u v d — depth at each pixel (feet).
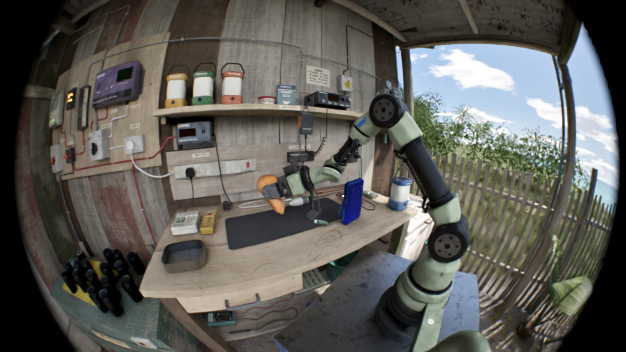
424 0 1.773
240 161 2.401
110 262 0.853
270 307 2.198
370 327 0.847
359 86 3.510
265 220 2.065
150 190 1.803
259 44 2.266
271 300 2.350
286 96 2.330
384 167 4.498
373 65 3.619
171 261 1.020
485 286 2.265
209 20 1.682
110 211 1.292
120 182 1.434
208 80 1.639
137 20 0.841
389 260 1.637
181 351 0.684
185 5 1.306
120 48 0.836
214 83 2.087
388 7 2.451
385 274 1.429
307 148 3.075
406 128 0.781
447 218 0.640
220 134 2.322
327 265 2.994
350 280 1.402
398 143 0.828
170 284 0.776
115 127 1.214
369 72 3.589
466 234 0.552
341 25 2.932
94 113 0.844
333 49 2.981
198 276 0.978
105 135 1.057
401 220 2.058
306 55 2.737
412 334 0.611
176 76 1.387
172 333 0.807
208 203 2.398
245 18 1.985
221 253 1.340
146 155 1.651
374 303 1.086
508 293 1.459
